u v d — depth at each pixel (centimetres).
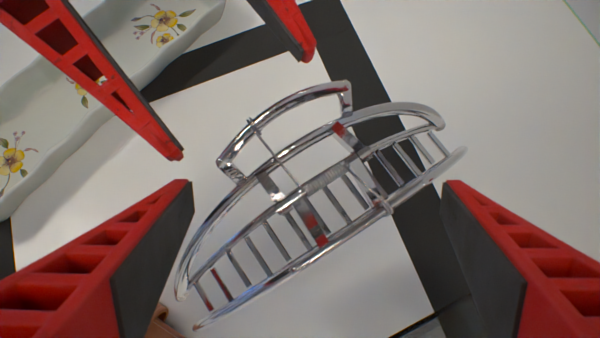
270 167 13.5
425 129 17.0
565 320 7.1
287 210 12.4
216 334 32.2
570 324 7.0
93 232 10.3
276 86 39.8
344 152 36.7
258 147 37.6
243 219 35.3
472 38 39.8
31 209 37.5
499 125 36.3
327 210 35.0
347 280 32.8
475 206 11.6
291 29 13.8
